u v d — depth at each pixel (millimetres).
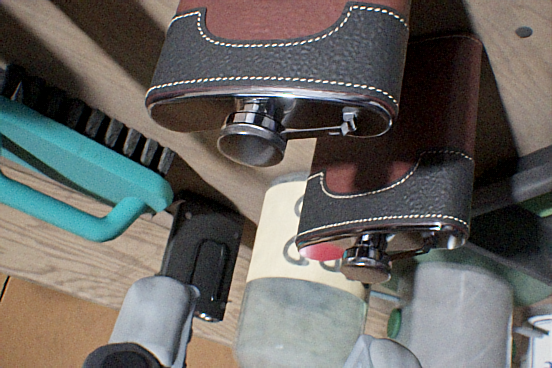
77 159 500
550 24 350
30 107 483
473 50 359
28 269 625
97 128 513
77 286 643
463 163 329
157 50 434
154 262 689
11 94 476
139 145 556
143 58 445
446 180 324
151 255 690
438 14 359
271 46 251
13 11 426
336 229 345
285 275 497
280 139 243
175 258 581
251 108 246
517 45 368
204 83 253
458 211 318
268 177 563
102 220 520
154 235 698
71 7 412
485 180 476
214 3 273
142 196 538
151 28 415
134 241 685
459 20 360
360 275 339
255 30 258
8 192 478
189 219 598
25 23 435
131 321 123
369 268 328
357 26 250
